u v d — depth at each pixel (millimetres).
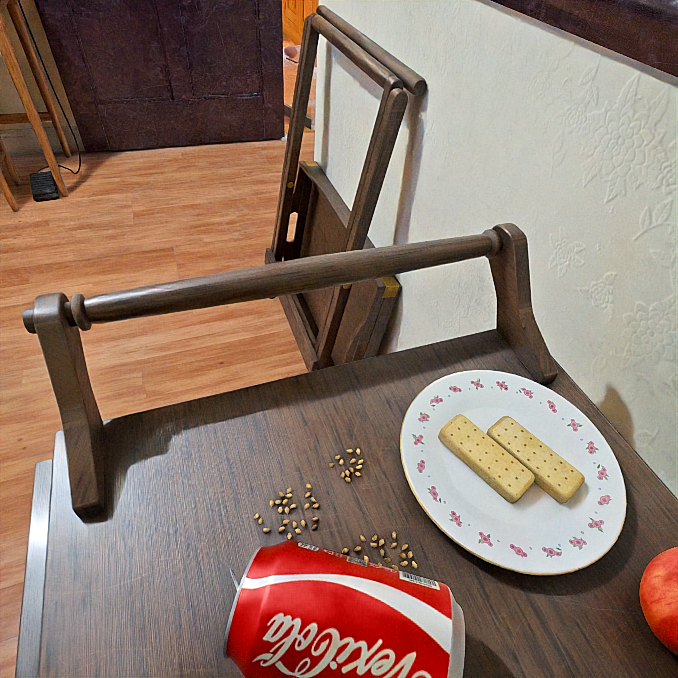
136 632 252
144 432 338
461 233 713
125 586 267
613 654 263
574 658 260
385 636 204
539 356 397
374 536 296
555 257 542
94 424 315
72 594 263
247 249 1702
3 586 885
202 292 326
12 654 813
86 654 244
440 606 217
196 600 265
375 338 1044
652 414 463
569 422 360
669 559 259
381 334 1042
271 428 349
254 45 2049
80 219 1753
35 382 1219
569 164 496
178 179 2021
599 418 380
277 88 2201
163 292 320
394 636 204
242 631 210
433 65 693
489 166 619
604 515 307
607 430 372
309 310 1479
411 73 720
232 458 329
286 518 302
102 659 243
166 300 320
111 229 1723
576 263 514
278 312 1479
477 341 432
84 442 298
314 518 301
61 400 298
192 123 2178
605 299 488
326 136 1201
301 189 1349
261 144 2331
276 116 2292
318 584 217
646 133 411
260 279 338
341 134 1100
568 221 513
